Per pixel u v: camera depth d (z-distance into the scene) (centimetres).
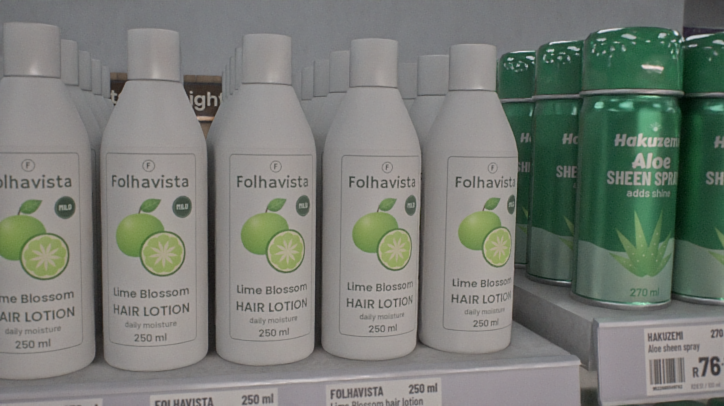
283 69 37.3
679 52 41.3
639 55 40.6
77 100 40.8
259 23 293.5
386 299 37.9
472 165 38.5
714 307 43.1
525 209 54.1
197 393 34.3
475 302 39.2
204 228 37.4
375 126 37.3
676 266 44.9
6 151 33.1
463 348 39.5
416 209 38.9
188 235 36.1
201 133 37.1
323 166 39.5
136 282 35.2
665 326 39.9
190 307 36.5
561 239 48.2
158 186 34.9
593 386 87.1
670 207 42.1
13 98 33.7
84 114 40.9
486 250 39.0
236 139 36.3
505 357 39.3
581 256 43.7
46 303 34.2
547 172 48.5
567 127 47.4
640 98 41.0
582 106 44.0
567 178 47.7
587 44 43.0
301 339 37.8
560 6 322.6
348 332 38.2
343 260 38.0
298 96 60.7
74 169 34.7
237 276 36.8
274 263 36.5
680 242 44.6
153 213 35.0
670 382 39.7
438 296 39.9
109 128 35.6
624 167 41.4
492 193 38.8
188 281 36.3
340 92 44.3
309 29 298.3
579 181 44.0
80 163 35.1
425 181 40.5
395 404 36.4
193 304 36.7
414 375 36.6
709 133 42.9
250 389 34.9
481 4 314.1
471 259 39.0
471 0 312.9
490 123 39.0
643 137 41.0
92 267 36.9
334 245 38.3
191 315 36.6
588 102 43.2
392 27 306.2
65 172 34.3
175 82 36.4
